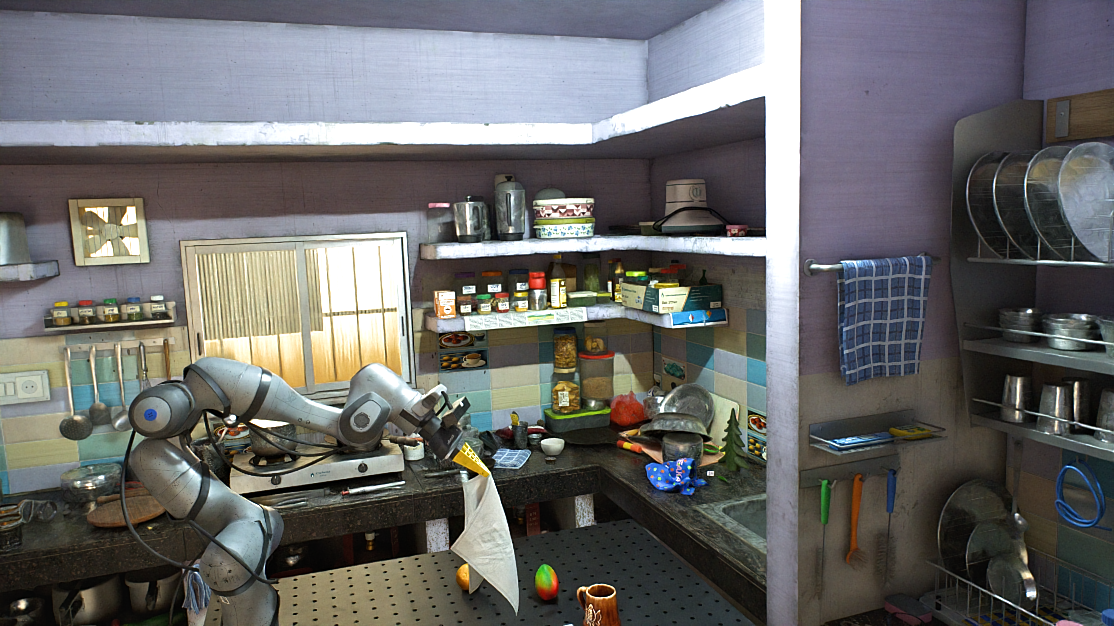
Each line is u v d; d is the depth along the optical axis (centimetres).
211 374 155.6
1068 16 171.0
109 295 294.9
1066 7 171.3
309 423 169.2
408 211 330.0
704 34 312.3
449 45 328.3
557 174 351.0
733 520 240.3
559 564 223.4
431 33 325.1
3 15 274.0
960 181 171.0
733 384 310.6
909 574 187.2
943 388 184.3
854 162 168.4
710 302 308.3
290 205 313.6
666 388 366.3
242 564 148.3
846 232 169.7
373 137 259.4
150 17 289.5
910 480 184.0
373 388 163.9
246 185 307.2
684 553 239.7
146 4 274.2
